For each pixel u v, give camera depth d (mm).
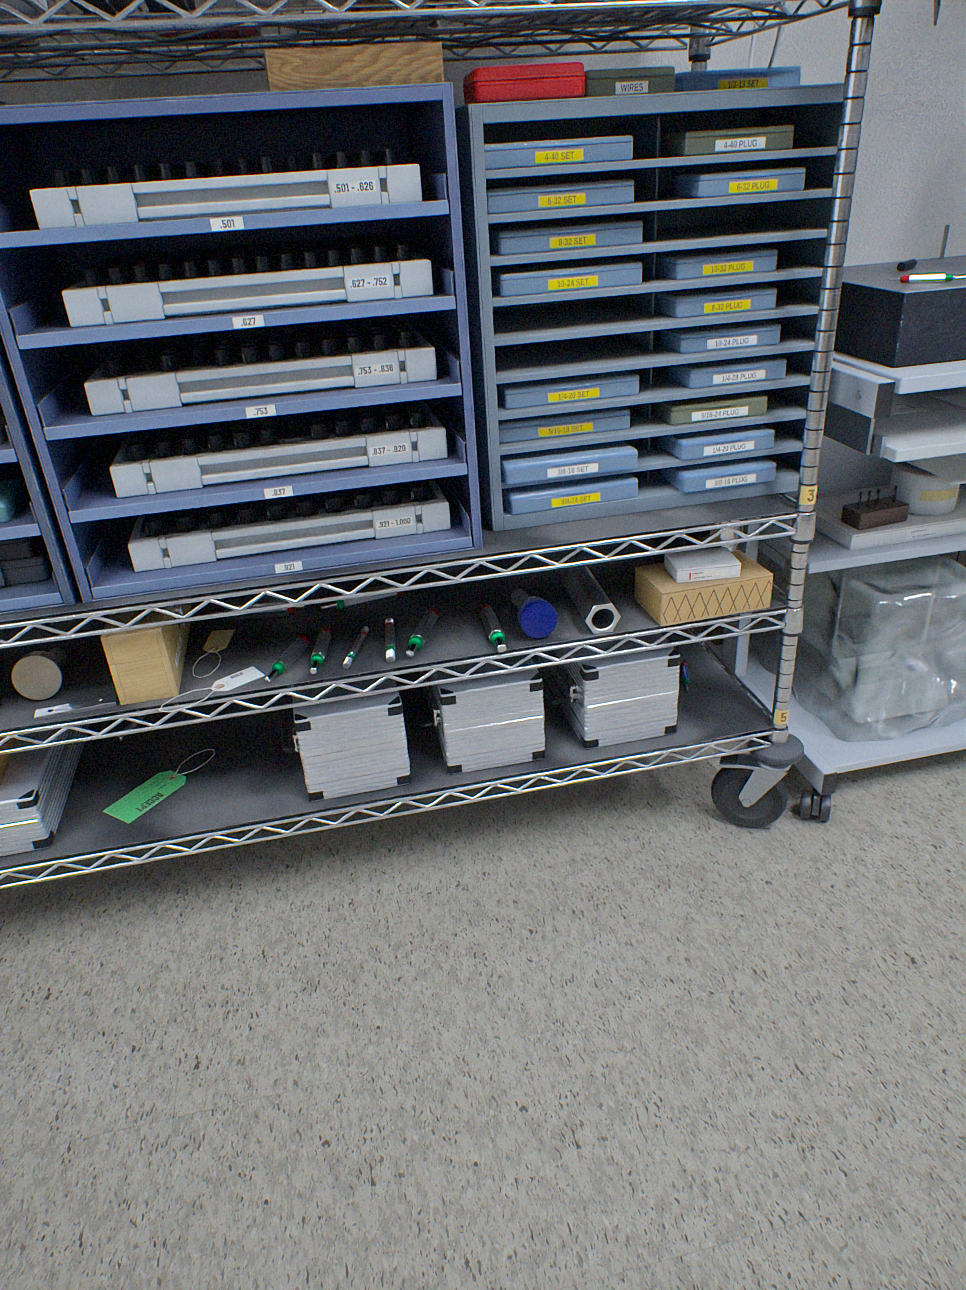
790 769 1676
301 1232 993
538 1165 1044
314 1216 1008
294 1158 1069
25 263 1086
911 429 1318
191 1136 1101
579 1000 1245
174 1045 1219
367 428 1161
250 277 1025
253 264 1198
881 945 1298
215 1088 1158
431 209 996
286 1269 961
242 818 1307
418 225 1293
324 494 1230
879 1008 1204
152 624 1121
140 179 982
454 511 1288
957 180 1711
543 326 1195
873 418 1213
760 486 1308
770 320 1364
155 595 1127
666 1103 1102
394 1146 1074
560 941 1341
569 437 1228
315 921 1406
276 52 936
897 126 1641
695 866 1464
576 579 1346
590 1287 928
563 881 1451
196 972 1330
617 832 1549
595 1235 972
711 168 1319
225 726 1531
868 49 991
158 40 975
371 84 967
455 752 1350
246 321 1008
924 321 1210
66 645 1353
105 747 1496
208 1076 1174
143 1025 1251
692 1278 930
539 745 1376
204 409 1061
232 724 1535
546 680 1589
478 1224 990
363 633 1308
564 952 1321
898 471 1564
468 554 1184
